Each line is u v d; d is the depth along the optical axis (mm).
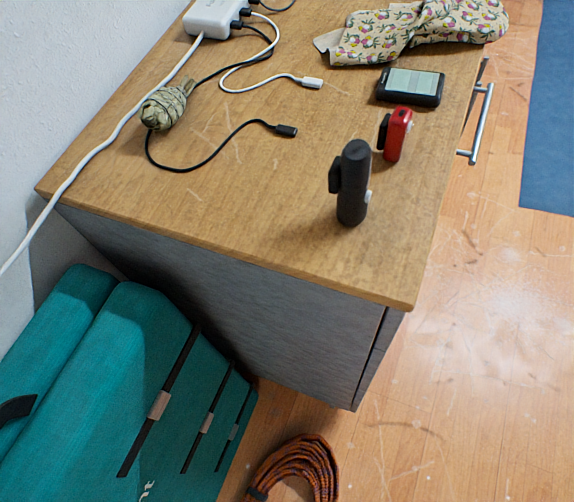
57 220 531
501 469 1043
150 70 550
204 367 692
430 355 1202
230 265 433
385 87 463
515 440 1072
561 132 1555
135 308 486
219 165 451
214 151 463
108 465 487
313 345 597
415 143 438
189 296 628
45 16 438
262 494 1016
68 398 441
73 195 452
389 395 1159
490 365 1170
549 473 1029
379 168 426
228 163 452
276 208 414
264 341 705
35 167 479
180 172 452
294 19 574
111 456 487
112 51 535
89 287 508
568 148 1515
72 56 482
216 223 413
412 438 1098
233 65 526
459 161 1544
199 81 522
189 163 458
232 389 893
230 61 542
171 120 464
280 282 420
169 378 568
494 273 1307
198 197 432
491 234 1378
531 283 1278
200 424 760
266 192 426
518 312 1237
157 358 524
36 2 426
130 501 574
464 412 1117
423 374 1177
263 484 1033
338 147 447
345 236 390
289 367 834
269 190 427
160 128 461
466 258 1344
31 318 539
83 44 491
